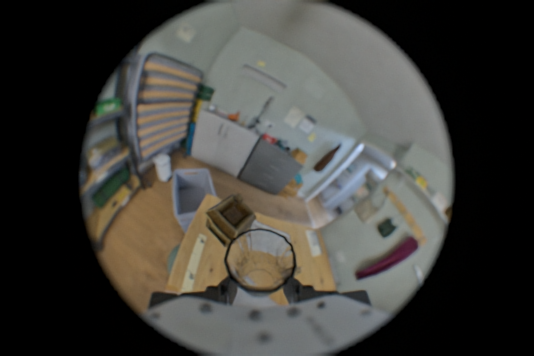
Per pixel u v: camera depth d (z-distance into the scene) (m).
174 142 0.855
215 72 0.758
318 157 1.682
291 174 1.466
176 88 0.373
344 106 1.026
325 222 2.138
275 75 0.864
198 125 0.955
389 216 0.483
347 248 0.783
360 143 1.329
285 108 1.185
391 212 0.475
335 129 1.312
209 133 1.041
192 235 0.186
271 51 0.597
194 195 0.709
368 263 0.439
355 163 2.277
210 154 1.231
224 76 0.828
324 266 0.311
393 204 0.480
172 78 0.263
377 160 1.559
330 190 2.812
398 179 0.478
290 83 0.933
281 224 0.401
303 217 1.785
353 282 0.427
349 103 0.969
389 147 0.735
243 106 1.164
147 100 0.199
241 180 1.584
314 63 0.663
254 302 0.122
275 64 0.746
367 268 0.378
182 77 0.338
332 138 1.423
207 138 1.081
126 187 0.283
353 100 0.854
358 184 2.306
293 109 1.187
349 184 2.272
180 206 0.563
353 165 2.325
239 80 0.899
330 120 1.228
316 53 0.459
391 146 0.697
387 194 0.571
